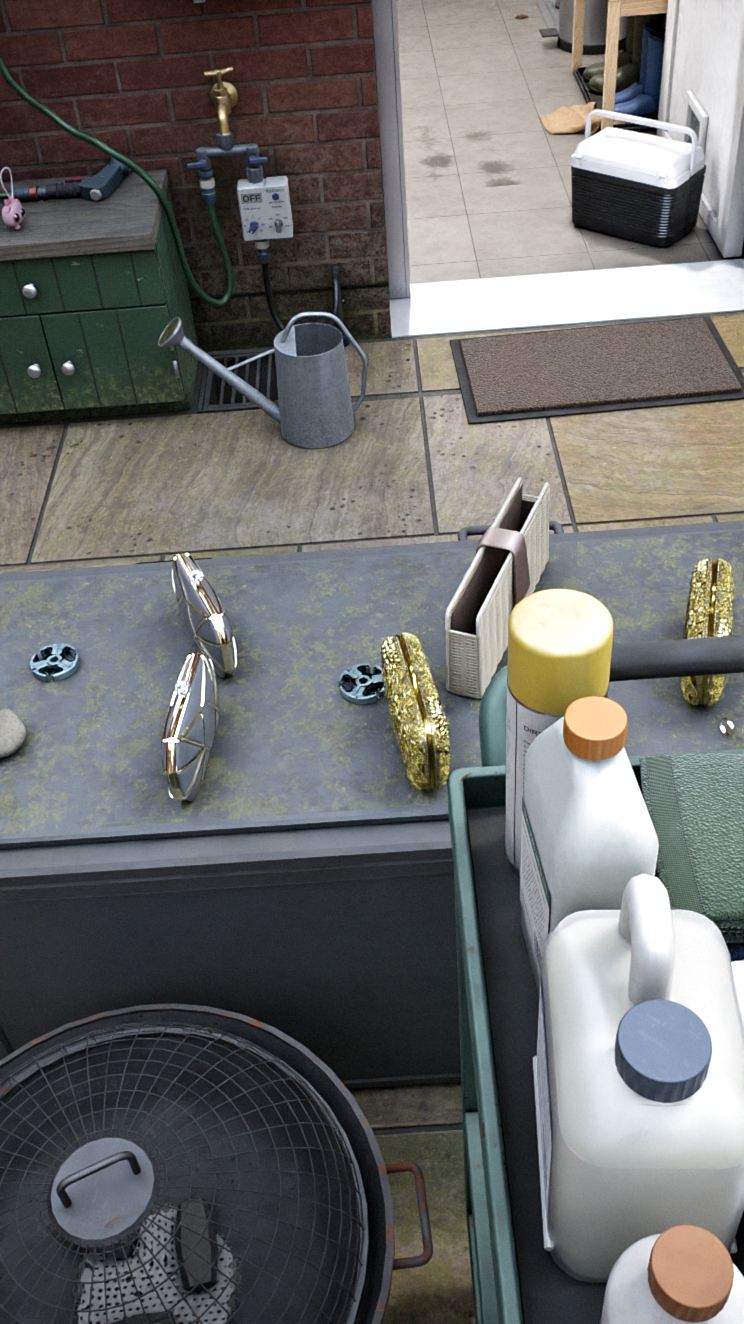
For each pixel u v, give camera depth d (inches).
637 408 118.49
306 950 59.66
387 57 121.25
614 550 67.29
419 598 65.43
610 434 115.71
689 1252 21.19
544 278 139.79
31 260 110.50
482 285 139.57
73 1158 47.98
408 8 219.43
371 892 56.70
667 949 24.51
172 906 56.97
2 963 59.65
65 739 59.50
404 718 53.67
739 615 62.75
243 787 56.46
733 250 139.19
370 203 122.63
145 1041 58.32
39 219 112.43
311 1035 64.89
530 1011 33.15
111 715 60.50
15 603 67.38
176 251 121.83
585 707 27.69
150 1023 55.68
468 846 35.66
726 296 133.81
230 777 56.97
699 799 35.09
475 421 118.51
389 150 127.34
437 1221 63.53
